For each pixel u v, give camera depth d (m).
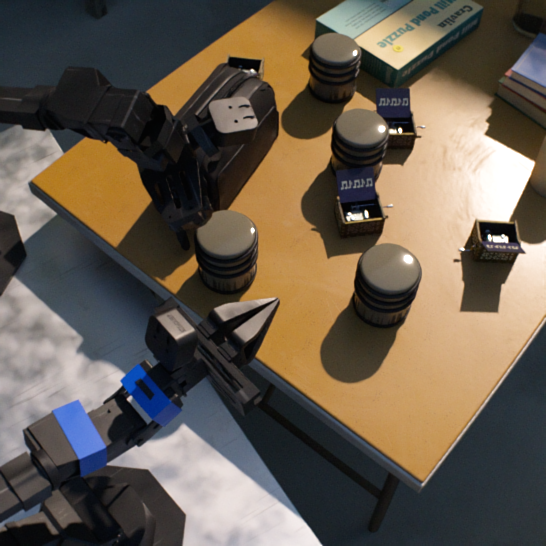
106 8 2.581
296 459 1.756
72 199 1.210
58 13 2.605
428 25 1.389
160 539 1.019
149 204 1.208
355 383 1.050
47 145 1.412
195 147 0.843
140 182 1.231
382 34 1.369
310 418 1.812
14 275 1.255
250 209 1.206
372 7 1.413
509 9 1.509
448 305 1.120
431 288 1.135
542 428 1.804
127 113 0.757
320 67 1.279
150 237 1.173
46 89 0.828
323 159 1.266
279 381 1.056
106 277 1.257
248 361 0.867
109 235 1.174
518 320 1.109
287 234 1.182
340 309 1.113
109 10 2.613
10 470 0.741
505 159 1.279
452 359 1.072
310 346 1.079
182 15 2.598
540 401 1.843
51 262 1.270
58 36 2.535
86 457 0.762
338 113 1.324
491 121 1.327
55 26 2.565
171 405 0.798
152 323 0.755
